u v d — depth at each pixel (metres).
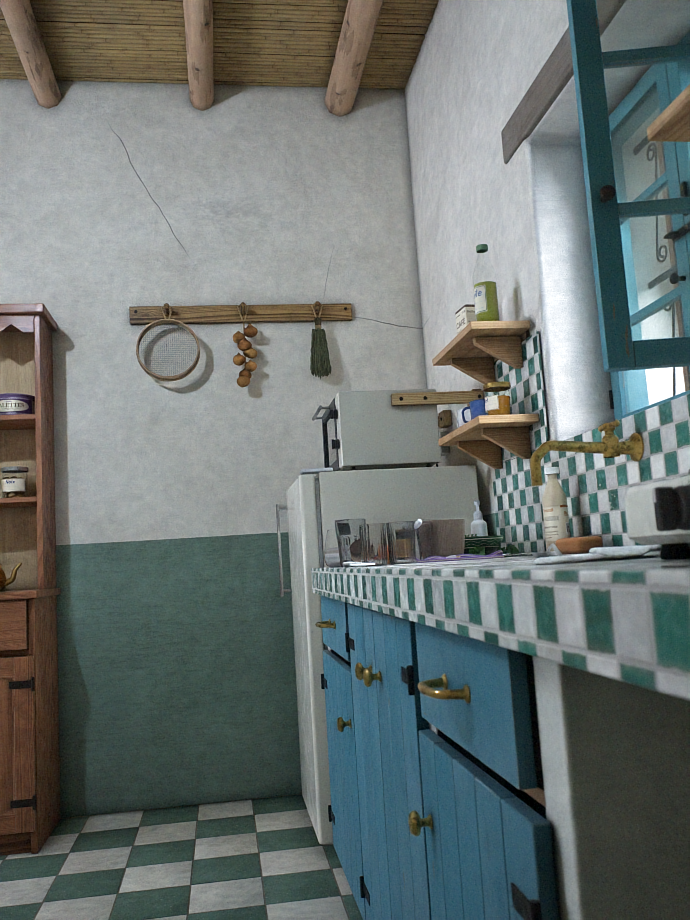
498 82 2.465
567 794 0.756
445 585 0.998
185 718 3.142
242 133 3.484
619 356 1.357
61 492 3.187
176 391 3.301
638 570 0.538
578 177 2.284
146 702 3.130
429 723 1.265
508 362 2.325
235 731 3.162
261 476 3.306
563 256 2.246
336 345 3.420
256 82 3.513
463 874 1.031
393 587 1.304
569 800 0.753
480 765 1.229
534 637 0.718
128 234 3.357
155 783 3.098
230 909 2.138
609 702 0.766
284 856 2.500
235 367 3.347
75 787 3.056
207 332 3.350
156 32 3.136
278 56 3.320
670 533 0.750
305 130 3.526
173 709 3.141
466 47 2.752
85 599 3.148
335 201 3.502
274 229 3.447
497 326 2.245
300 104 3.538
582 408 2.196
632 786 0.759
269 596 3.247
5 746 2.675
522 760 0.823
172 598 3.194
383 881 1.592
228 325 3.366
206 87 3.318
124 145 3.404
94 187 3.363
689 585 0.475
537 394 2.236
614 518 1.828
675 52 1.417
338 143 3.539
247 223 3.434
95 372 3.266
